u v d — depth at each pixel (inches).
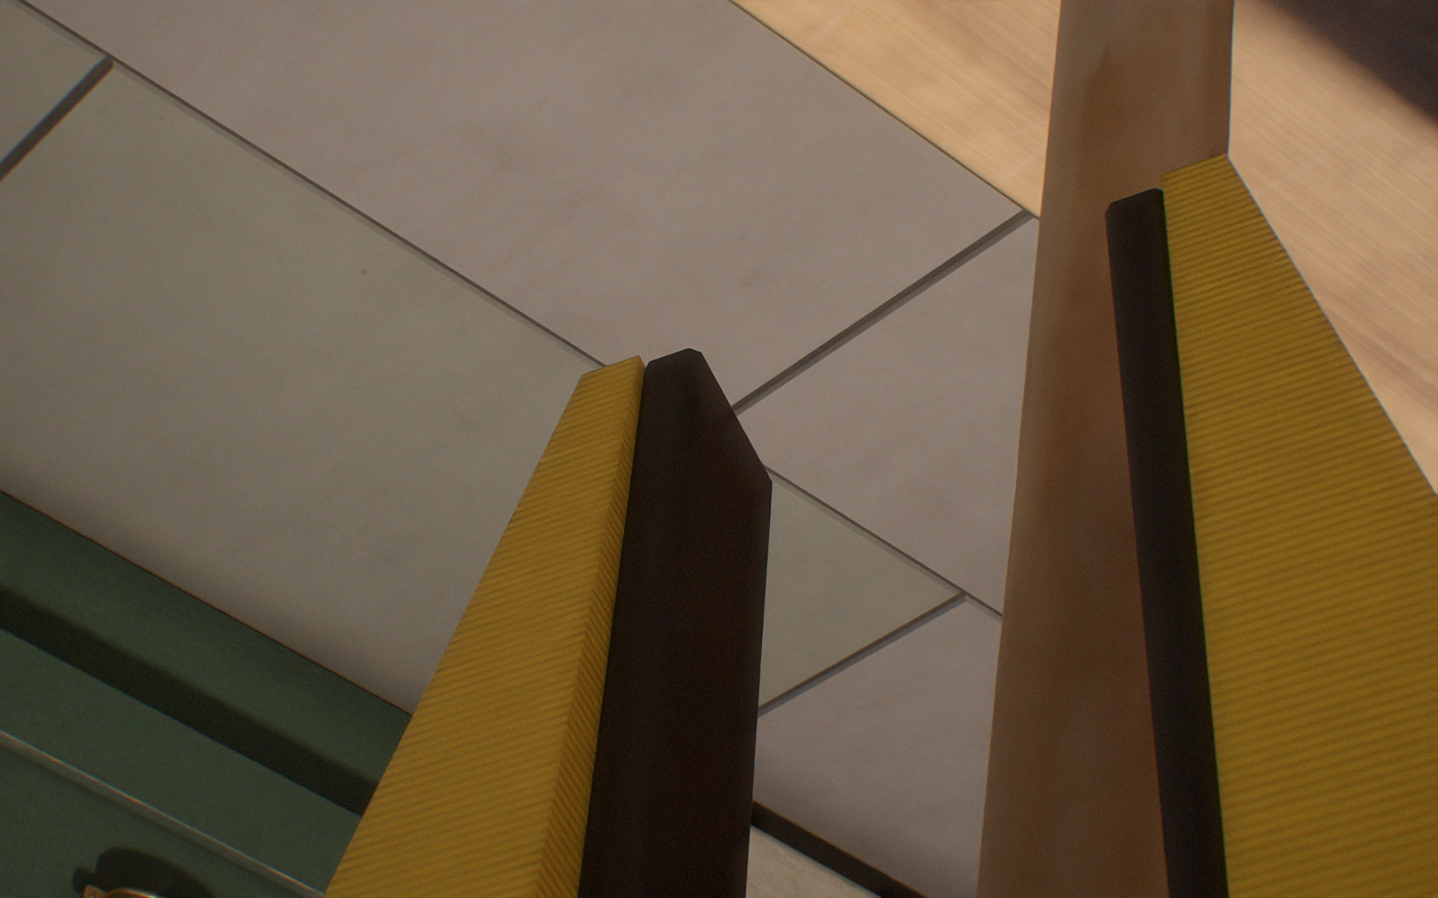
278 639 74.65
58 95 60.49
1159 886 3.39
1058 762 3.47
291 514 70.50
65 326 66.19
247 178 61.66
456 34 57.69
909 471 66.17
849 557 68.91
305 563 71.97
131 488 70.55
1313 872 2.44
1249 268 3.26
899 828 77.60
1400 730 2.54
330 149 60.65
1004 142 7.60
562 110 58.91
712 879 3.13
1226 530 2.89
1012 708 3.58
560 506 3.49
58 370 67.44
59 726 66.92
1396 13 7.09
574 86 58.36
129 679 71.16
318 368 66.15
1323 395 3.00
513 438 67.15
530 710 3.16
